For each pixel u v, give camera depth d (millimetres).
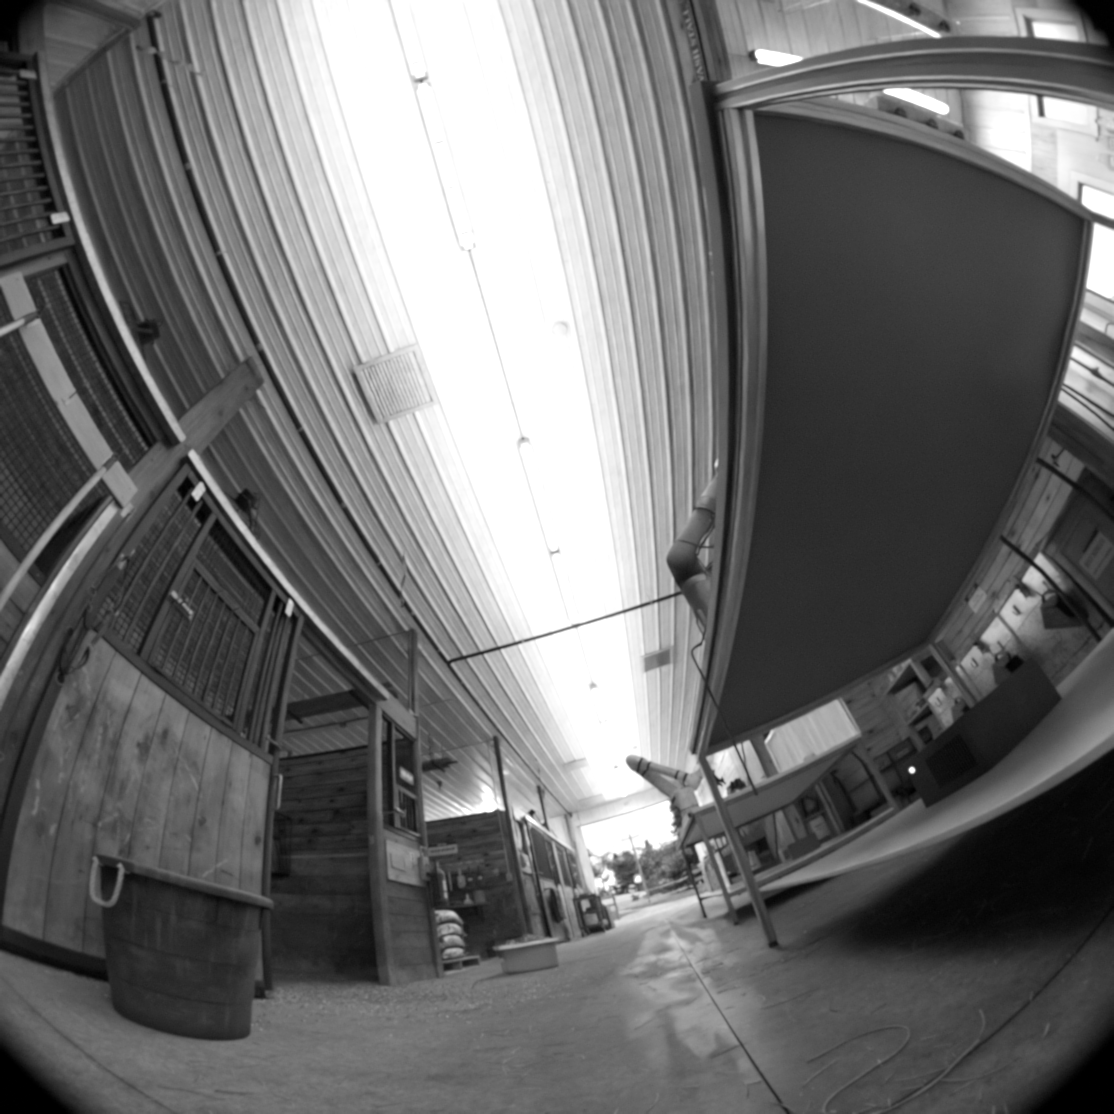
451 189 2219
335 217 2236
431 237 2500
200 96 1276
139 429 1525
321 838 3258
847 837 1943
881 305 513
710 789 1408
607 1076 349
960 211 397
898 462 748
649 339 3314
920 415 676
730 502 715
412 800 3352
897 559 997
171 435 1683
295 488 3489
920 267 470
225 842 1248
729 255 448
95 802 752
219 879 1105
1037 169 1390
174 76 1070
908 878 852
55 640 854
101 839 700
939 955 290
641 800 11399
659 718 7962
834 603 1045
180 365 2513
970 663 1828
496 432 3604
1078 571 912
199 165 1637
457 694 5998
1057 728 299
